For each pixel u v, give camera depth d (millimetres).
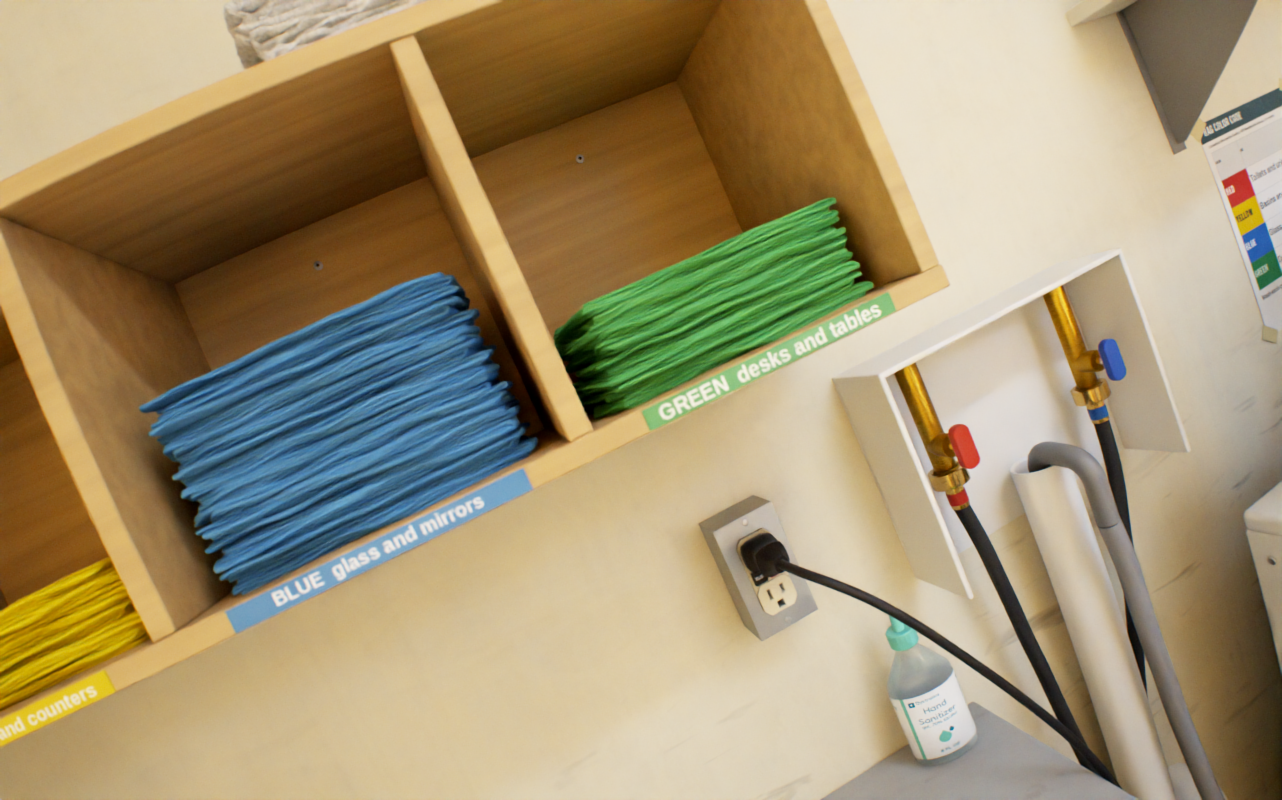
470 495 390
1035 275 753
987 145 751
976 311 703
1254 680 835
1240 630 828
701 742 676
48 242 390
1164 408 704
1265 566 652
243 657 590
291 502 403
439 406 414
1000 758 639
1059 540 691
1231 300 827
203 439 387
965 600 738
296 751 598
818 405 705
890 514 717
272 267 594
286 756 596
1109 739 727
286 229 586
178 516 418
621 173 660
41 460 551
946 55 742
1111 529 640
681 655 673
